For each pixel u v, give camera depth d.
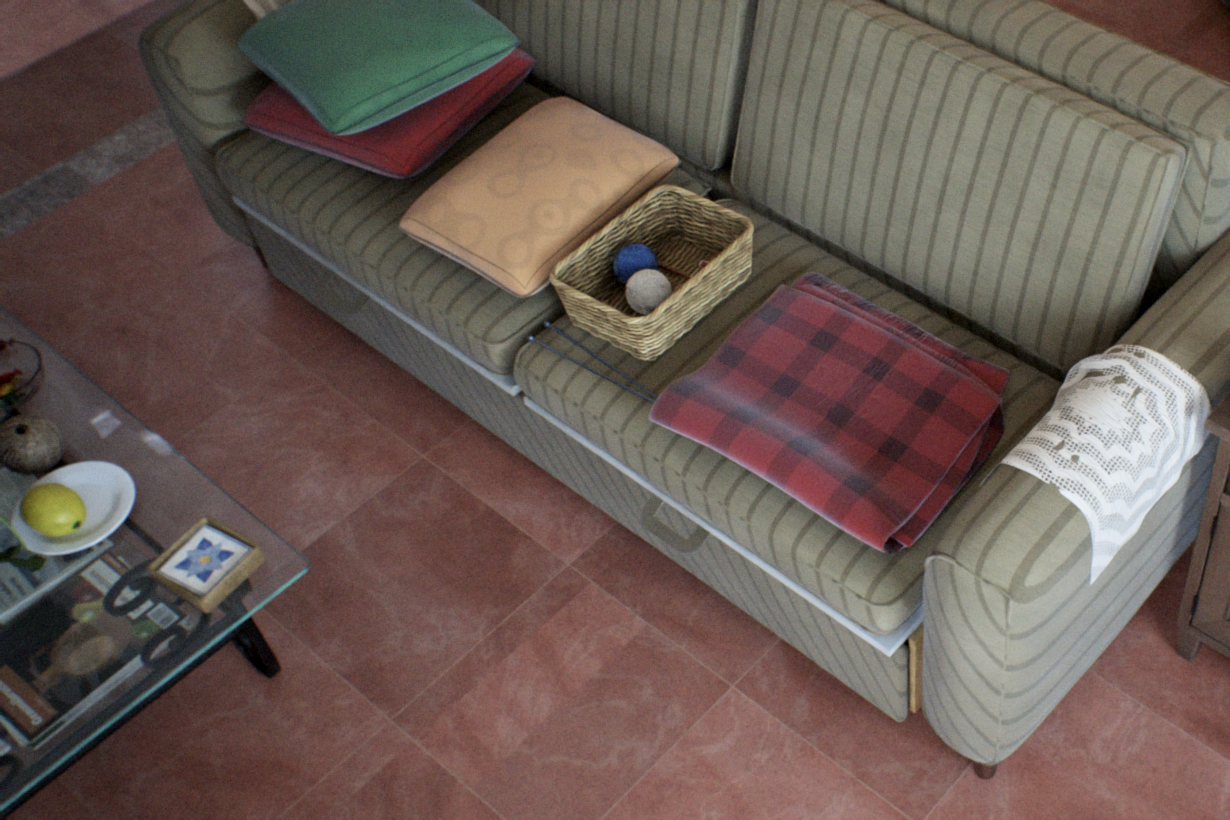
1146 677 2.585
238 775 2.467
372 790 2.449
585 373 2.461
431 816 2.419
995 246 2.430
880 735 2.513
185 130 2.880
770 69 2.591
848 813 2.421
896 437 2.318
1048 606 2.069
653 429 2.382
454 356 2.712
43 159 3.496
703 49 2.670
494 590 2.705
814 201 2.628
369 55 2.587
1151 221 2.267
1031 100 2.314
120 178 3.451
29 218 3.362
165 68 2.783
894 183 2.506
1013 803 2.432
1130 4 3.894
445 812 2.424
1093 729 2.519
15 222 3.353
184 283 3.225
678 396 2.333
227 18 2.815
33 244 3.306
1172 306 2.300
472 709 2.547
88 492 2.275
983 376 2.392
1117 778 2.460
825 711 2.543
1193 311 2.283
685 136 2.773
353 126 2.557
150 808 2.430
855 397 2.369
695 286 2.455
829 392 2.376
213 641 2.116
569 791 2.447
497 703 2.554
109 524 2.225
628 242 2.580
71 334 3.126
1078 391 2.198
